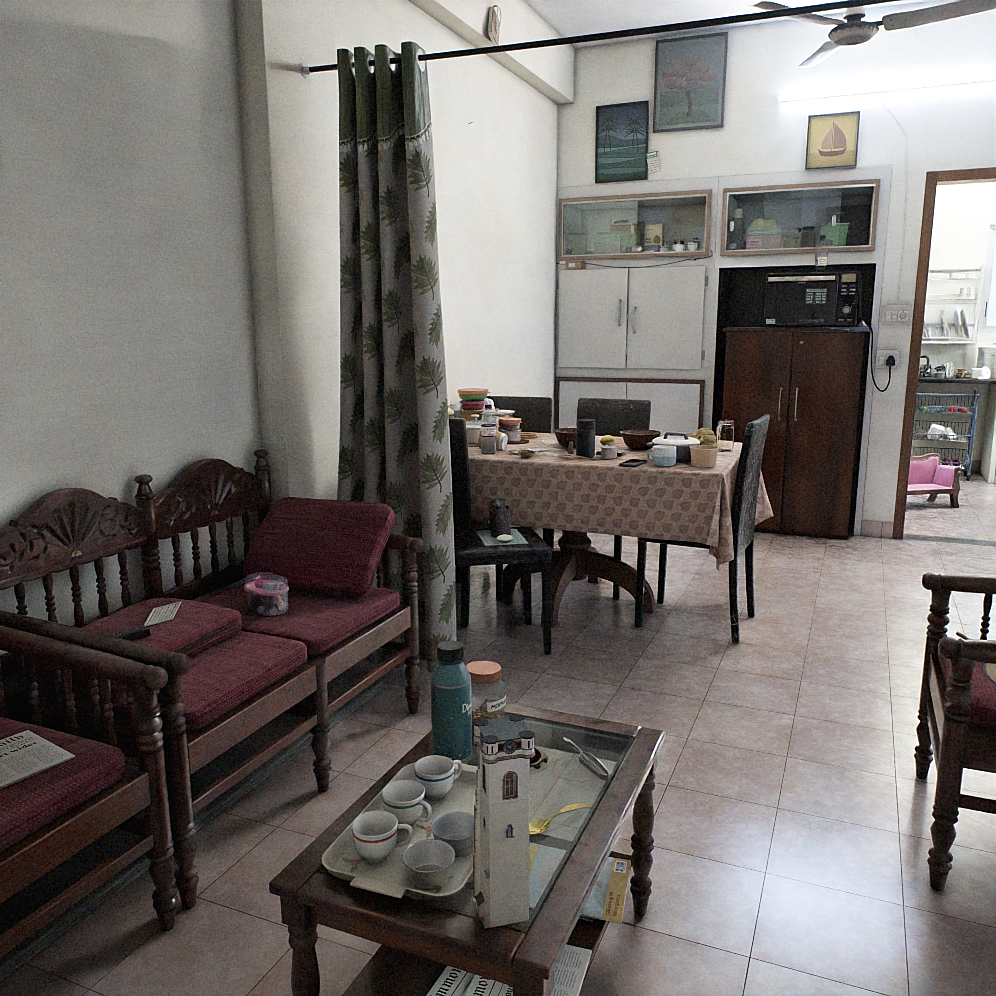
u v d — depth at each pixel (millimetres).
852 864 2098
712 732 2774
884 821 2277
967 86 4644
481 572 4555
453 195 4272
